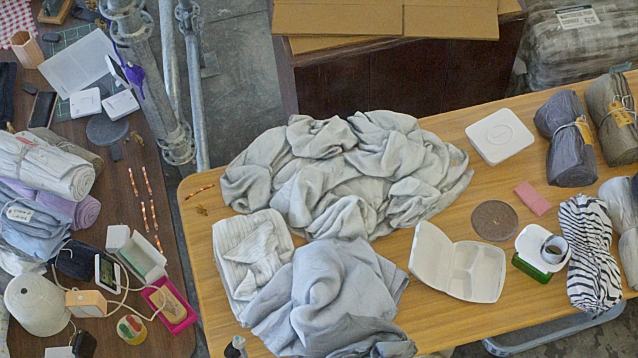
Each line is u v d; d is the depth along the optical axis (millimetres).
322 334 1969
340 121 2298
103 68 2591
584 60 2694
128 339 2114
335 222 2131
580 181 2254
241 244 2161
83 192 2179
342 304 1980
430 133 2291
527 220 2245
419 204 2165
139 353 2162
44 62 2617
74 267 2212
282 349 2097
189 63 3079
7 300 2052
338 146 2271
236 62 3513
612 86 2278
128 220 2341
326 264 2040
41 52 2615
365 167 2207
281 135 2287
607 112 2281
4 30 2695
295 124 2281
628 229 2147
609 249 2195
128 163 2427
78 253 2215
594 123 2365
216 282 2209
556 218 2244
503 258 2154
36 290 2056
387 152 2195
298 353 2064
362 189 2192
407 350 1997
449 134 2380
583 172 2203
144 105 2064
